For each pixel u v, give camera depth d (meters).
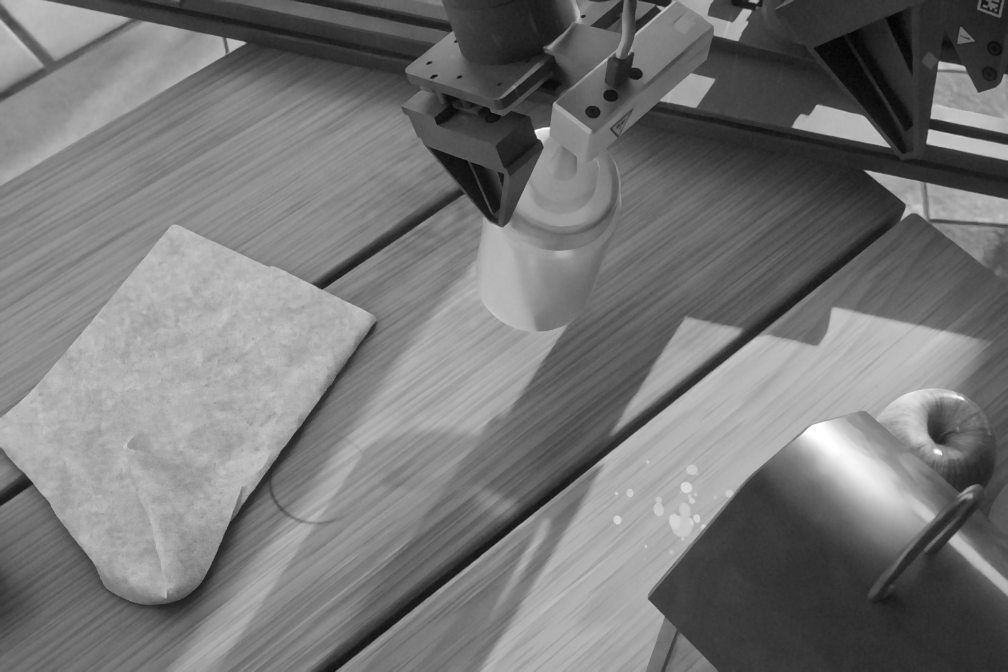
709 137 1.014
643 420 0.904
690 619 0.611
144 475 0.848
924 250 0.969
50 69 2.045
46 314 0.926
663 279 0.952
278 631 0.817
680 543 0.851
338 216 0.973
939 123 0.979
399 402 0.897
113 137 1.005
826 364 0.920
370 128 1.014
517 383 0.907
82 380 0.898
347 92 1.032
